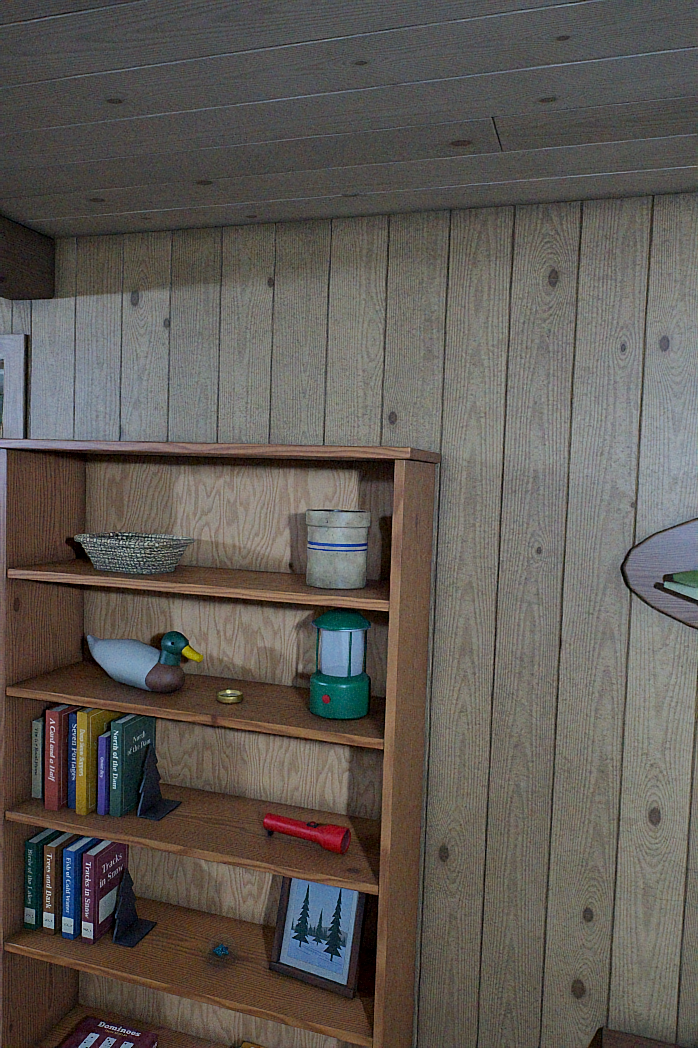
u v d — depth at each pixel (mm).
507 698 1655
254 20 978
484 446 1645
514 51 1028
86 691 1671
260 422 1800
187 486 1831
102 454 1899
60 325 1955
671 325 1524
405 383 1691
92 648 1779
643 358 1545
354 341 1723
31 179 1549
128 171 1490
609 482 1572
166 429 1877
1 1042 1732
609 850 1605
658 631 1556
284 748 1785
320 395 1752
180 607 1851
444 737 1700
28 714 1762
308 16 966
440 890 1719
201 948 1722
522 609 1637
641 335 1541
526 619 1635
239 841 1600
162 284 1862
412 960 1687
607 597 1583
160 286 1864
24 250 1843
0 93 1194
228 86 1148
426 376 1677
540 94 1140
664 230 1520
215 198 1622
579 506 1592
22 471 1704
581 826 1620
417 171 1443
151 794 1741
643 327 1540
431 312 1667
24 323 1989
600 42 1001
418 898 1735
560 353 1590
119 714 1801
